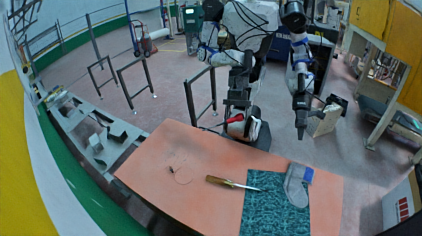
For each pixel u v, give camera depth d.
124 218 0.631
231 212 0.621
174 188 0.695
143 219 1.097
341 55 4.141
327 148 1.593
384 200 1.033
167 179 0.726
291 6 0.623
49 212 0.091
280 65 3.101
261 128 1.577
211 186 0.707
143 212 1.139
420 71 0.745
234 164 0.789
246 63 0.621
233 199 0.662
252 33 0.713
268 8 0.610
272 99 2.222
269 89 2.411
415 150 1.443
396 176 1.226
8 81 0.151
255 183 0.710
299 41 0.743
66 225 0.107
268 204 0.636
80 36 8.271
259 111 1.505
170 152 0.840
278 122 1.888
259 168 0.770
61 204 0.141
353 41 1.896
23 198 0.058
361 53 1.938
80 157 1.490
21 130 0.148
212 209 0.630
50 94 1.937
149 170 0.758
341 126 1.835
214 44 0.827
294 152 1.574
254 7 0.627
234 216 0.608
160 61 3.380
